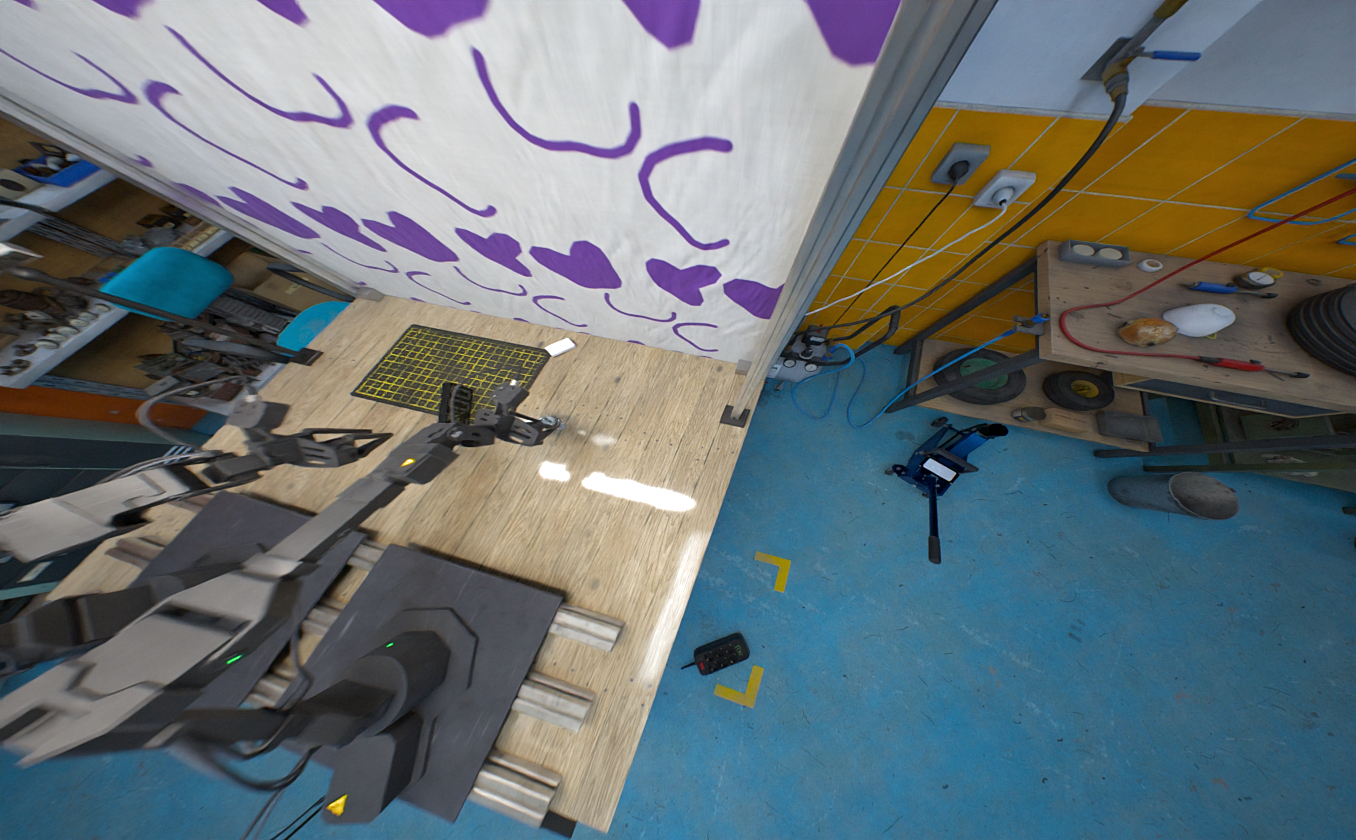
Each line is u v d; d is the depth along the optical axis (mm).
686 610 1308
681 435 698
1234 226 828
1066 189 842
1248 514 1377
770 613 1294
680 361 775
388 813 1097
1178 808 1035
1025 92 635
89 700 214
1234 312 835
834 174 134
